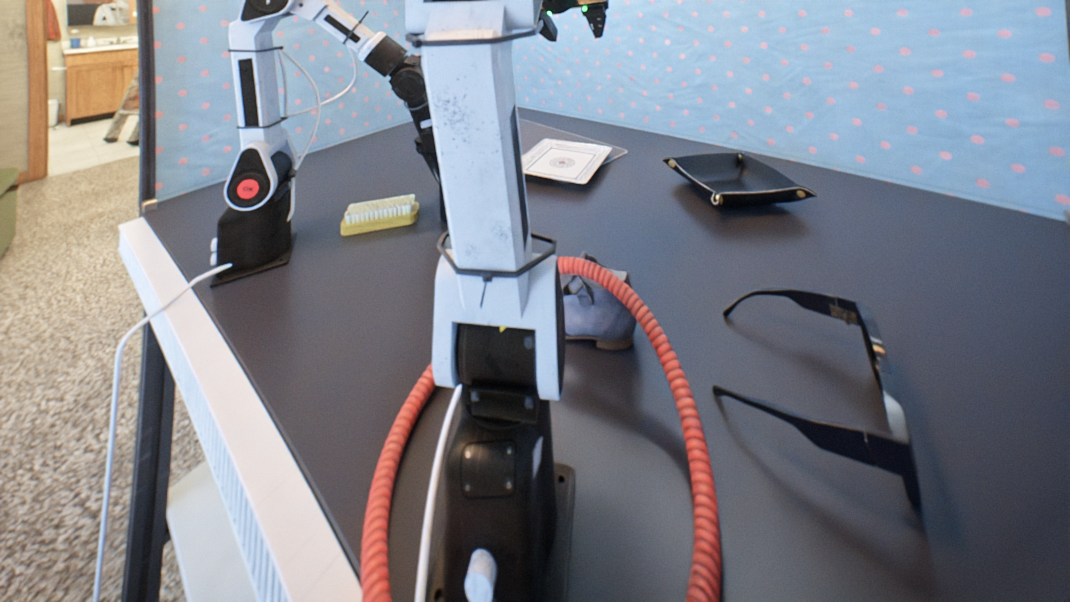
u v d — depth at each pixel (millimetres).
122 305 1842
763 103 960
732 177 842
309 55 1125
